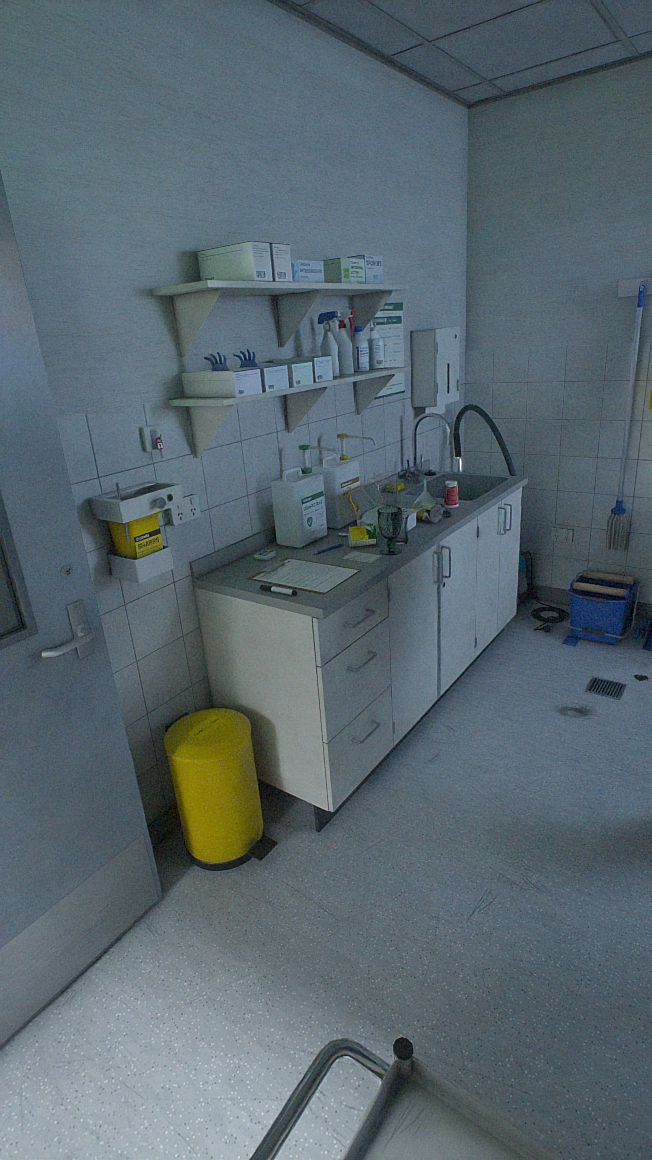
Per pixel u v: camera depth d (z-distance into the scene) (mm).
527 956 1727
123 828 1808
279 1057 1531
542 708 2812
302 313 2226
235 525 2291
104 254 1699
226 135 1973
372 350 2616
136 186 1745
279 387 2009
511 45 2539
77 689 1606
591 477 3459
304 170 2289
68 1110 1458
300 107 2220
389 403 3038
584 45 2594
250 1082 1485
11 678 1455
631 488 3356
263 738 2217
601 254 3077
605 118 2887
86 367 1709
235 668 2176
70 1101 1475
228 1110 1434
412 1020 1590
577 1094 1414
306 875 2040
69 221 1606
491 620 3138
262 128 2091
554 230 3161
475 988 1655
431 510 2513
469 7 2204
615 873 1960
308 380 2127
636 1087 1418
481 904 1891
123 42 1648
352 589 1956
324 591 1948
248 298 2162
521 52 2614
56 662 1544
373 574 2062
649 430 3212
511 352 3486
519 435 3616
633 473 3326
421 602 2434
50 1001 1694
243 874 2063
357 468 2588
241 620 2068
